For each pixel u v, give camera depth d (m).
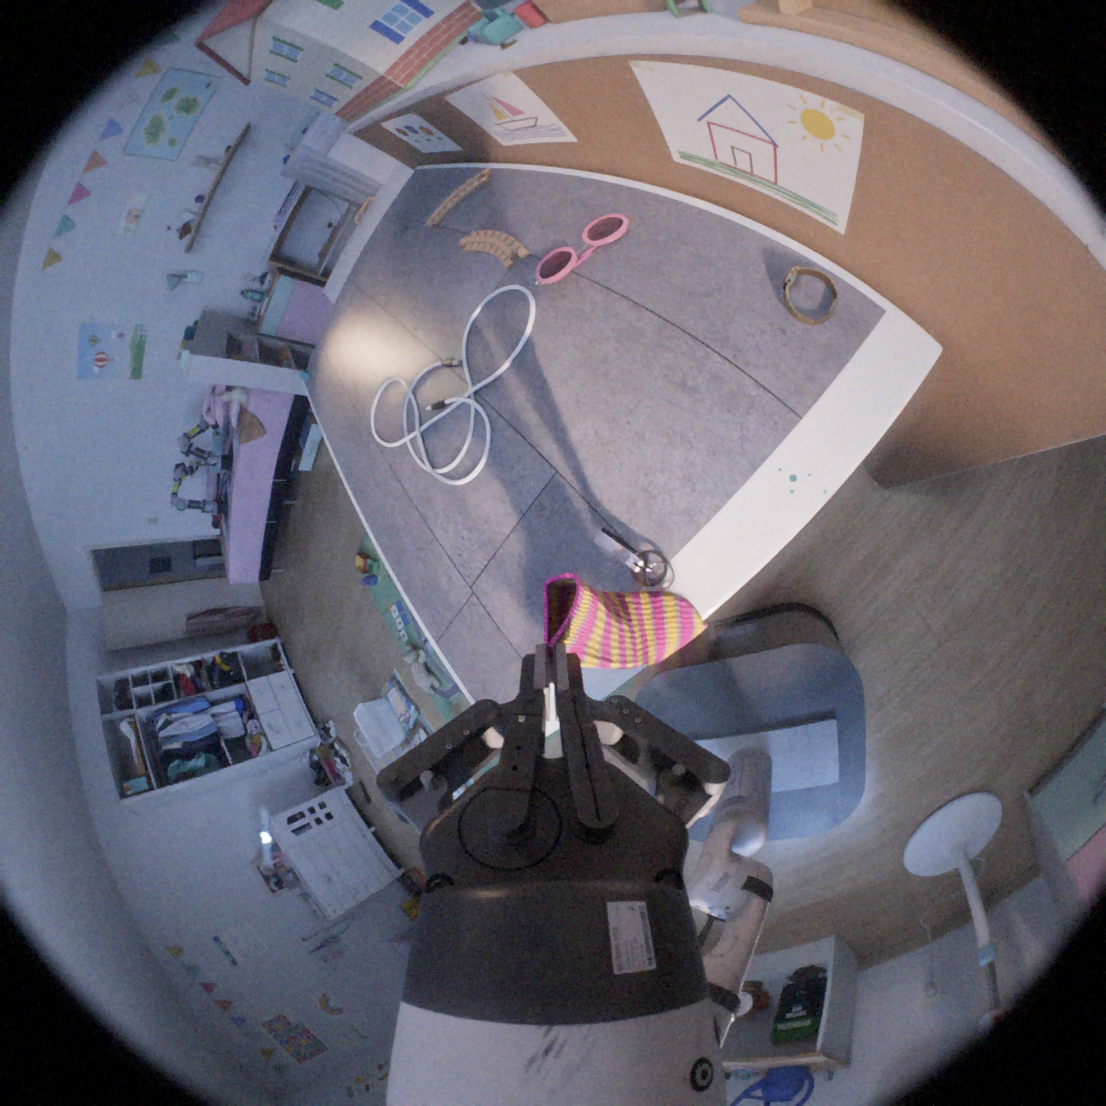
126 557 3.346
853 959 0.424
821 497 0.254
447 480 0.490
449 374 0.485
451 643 0.527
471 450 0.469
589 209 0.332
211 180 0.692
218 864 1.389
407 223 0.549
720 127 0.140
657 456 0.334
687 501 0.323
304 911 1.583
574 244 0.351
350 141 0.653
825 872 0.624
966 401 0.182
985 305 0.086
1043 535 0.297
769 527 0.284
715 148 0.172
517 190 0.387
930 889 0.361
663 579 0.342
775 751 0.506
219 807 1.777
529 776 0.099
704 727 0.592
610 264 0.331
